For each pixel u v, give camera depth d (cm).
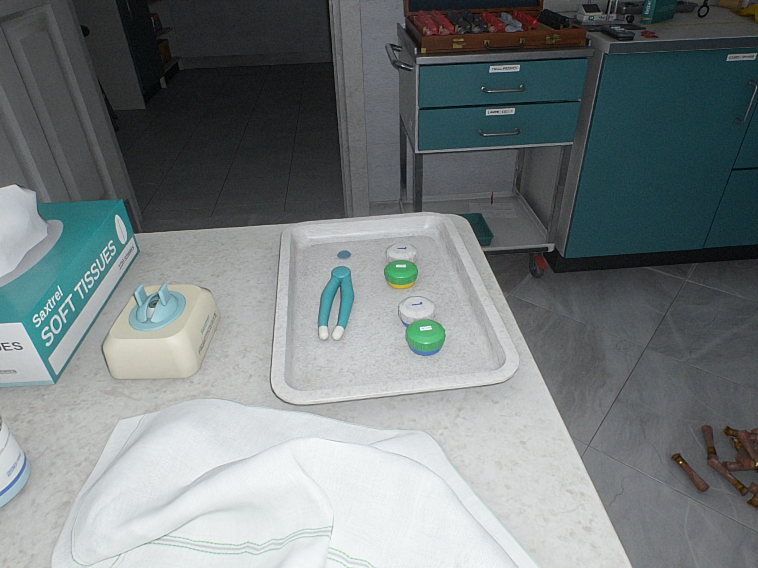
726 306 174.2
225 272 59.6
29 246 51.1
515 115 153.3
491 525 33.8
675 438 131.1
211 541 33.3
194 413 39.2
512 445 39.1
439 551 29.7
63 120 167.9
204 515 34.2
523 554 32.2
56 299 46.4
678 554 107.5
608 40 142.8
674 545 109.0
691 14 175.0
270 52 486.1
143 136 332.2
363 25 185.3
